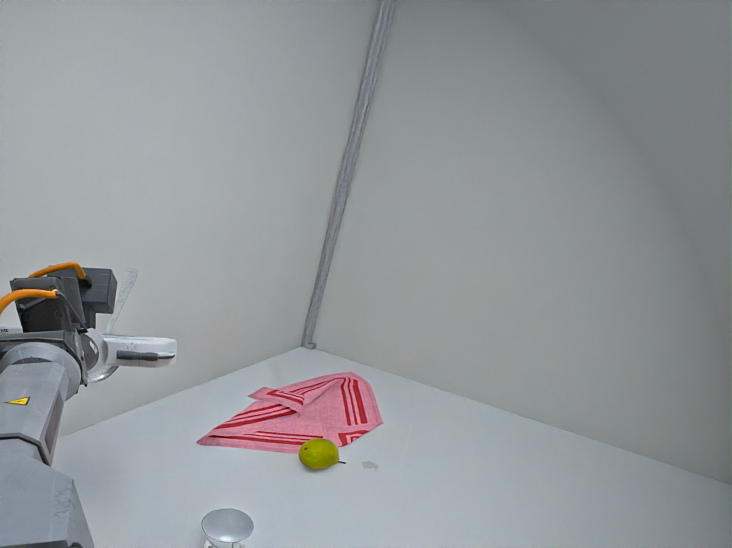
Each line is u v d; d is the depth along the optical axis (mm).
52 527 125
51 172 554
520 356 840
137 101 563
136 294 755
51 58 482
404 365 1031
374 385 1018
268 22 602
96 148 568
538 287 759
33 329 349
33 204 564
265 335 1074
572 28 576
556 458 782
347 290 1030
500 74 648
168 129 610
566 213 680
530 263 748
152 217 681
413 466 769
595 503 687
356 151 842
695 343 657
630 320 696
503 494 706
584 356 766
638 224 631
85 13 475
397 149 797
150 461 791
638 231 635
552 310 763
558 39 589
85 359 393
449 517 666
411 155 786
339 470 763
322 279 1042
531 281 761
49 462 198
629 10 536
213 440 841
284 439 841
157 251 726
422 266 878
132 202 645
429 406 936
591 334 742
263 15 592
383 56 736
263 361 1134
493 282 804
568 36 582
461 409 924
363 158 846
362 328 1058
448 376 967
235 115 659
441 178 773
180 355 926
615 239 657
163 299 800
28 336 312
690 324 650
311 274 1032
